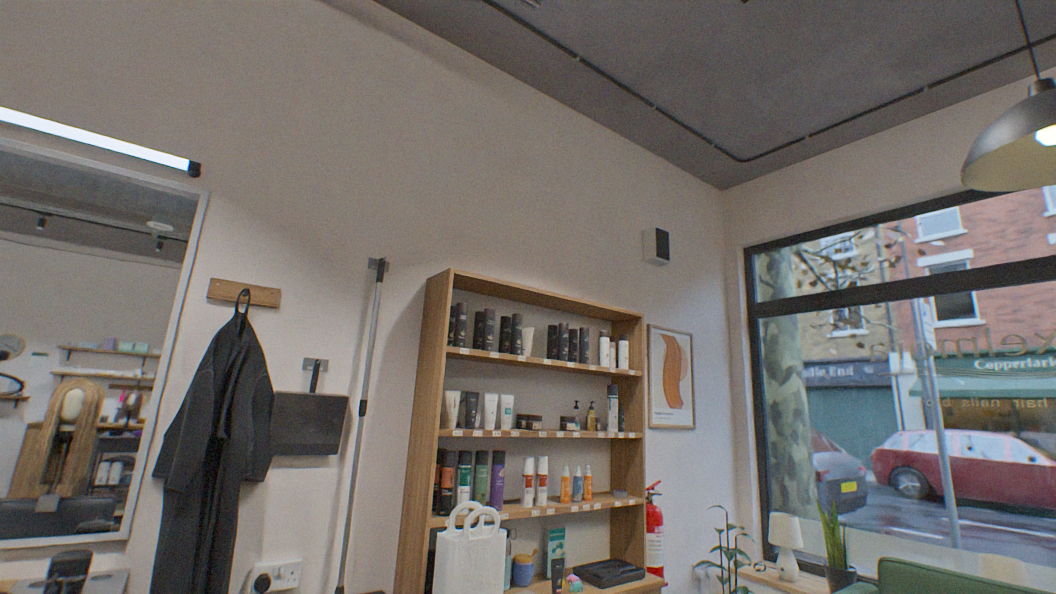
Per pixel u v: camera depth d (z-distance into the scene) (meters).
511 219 2.401
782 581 2.664
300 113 1.846
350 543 1.687
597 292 2.691
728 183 3.629
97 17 1.498
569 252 2.611
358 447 1.707
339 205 1.877
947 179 2.560
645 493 2.308
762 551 3.076
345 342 1.800
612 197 2.920
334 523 1.667
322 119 1.895
